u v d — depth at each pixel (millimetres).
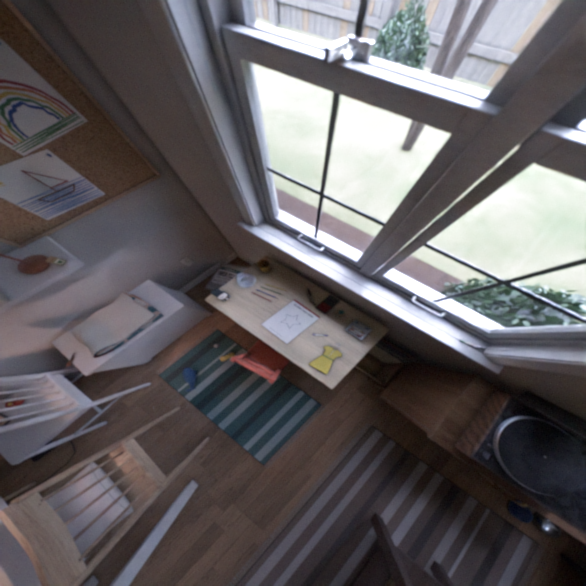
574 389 596
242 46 363
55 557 558
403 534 1178
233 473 1286
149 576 1119
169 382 1476
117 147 739
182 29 345
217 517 1209
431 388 976
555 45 213
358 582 1013
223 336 1599
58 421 1008
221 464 1303
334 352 1001
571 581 1112
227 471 1289
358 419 1394
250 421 1386
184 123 567
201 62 392
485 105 267
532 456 646
